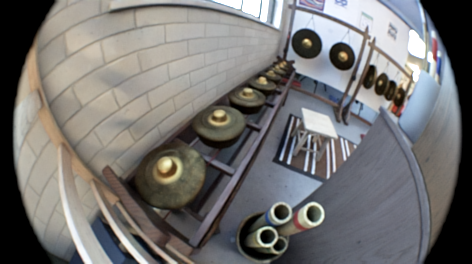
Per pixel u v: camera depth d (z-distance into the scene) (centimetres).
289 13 147.0
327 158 111.5
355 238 15.8
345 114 172.4
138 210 19.4
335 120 167.5
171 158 33.7
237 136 44.0
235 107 61.4
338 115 166.2
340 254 16.7
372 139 25.2
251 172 97.4
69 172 10.6
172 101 52.2
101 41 15.8
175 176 30.0
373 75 111.1
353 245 14.9
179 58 45.1
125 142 36.6
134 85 32.9
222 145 44.5
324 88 274.1
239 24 68.8
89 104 20.2
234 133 43.8
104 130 27.4
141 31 25.4
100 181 26.2
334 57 131.9
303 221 24.4
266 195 84.5
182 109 60.1
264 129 56.0
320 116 104.5
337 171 41.2
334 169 102.0
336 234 23.4
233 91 66.4
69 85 12.1
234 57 83.0
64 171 8.7
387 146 17.9
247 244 42.7
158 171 28.1
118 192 20.6
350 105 157.3
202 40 50.9
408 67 170.2
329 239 24.8
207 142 43.8
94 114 22.7
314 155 113.3
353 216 21.1
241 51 87.8
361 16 83.9
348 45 110.3
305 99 202.8
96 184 22.8
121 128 33.6
